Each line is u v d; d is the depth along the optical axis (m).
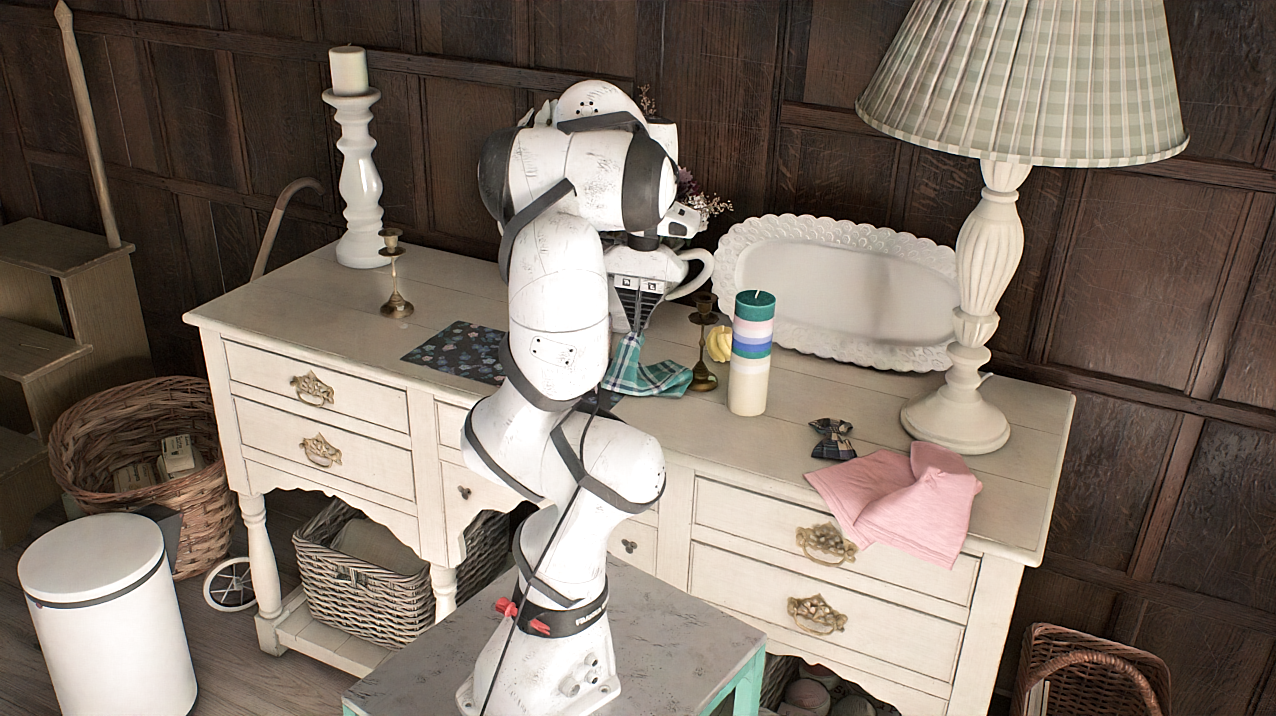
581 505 1.187
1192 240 1.686
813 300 1.889
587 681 1.321
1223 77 1.572
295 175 2.506
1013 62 1.264
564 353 1.111
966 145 1.291
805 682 2.103
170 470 2.509
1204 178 1.630
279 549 2.730
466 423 1.231
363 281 2.141
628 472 1.161
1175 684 2.027
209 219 2.702
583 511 1.191
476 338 1.923
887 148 1.842
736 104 1.927
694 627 1.459
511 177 1.116
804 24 1.817
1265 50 1.534
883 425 1.685
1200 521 1.873
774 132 1.913
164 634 2.099
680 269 1.679
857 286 1.849
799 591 1.628
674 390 1.752
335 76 2.049
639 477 1.164
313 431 1.993
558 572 1.252
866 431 1.667
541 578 1.263
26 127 2.879
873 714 2.052
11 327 2.851
